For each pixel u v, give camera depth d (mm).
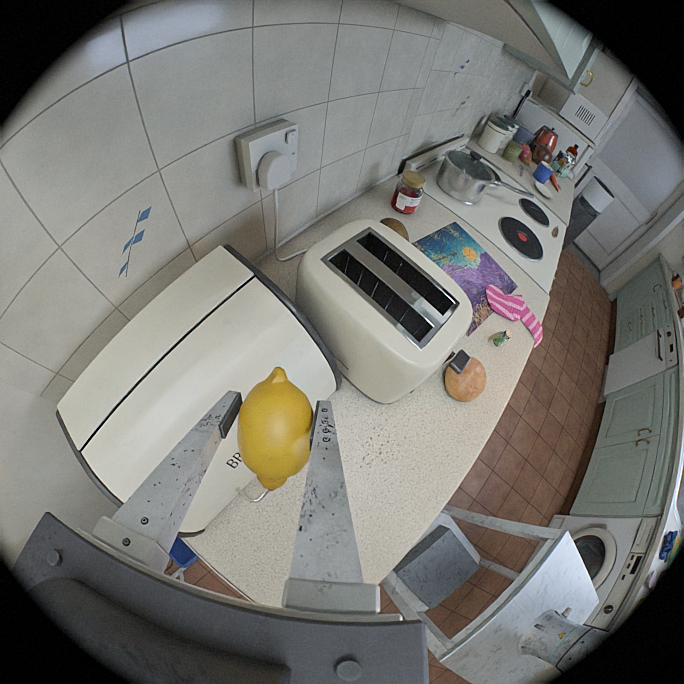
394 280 367
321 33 224
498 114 1036
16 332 185
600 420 1439
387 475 443
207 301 330
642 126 823
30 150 94
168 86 171
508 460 1359
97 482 228
